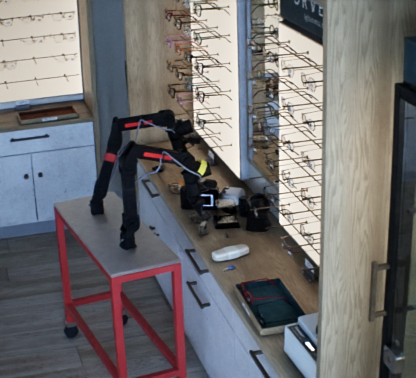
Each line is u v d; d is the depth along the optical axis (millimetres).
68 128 5598
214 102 4674
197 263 4031
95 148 5684
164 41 4921
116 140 4095
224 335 3741
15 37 5630
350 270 2536
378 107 2379
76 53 5712
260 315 3312
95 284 5187
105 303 4979
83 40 5622
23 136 5532
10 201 5655
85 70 5692
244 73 4229
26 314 4875
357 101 2355
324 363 2627
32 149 5578
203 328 4087
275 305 3377
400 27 2314
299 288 3505
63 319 4822
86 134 5645
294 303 3376
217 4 4391
